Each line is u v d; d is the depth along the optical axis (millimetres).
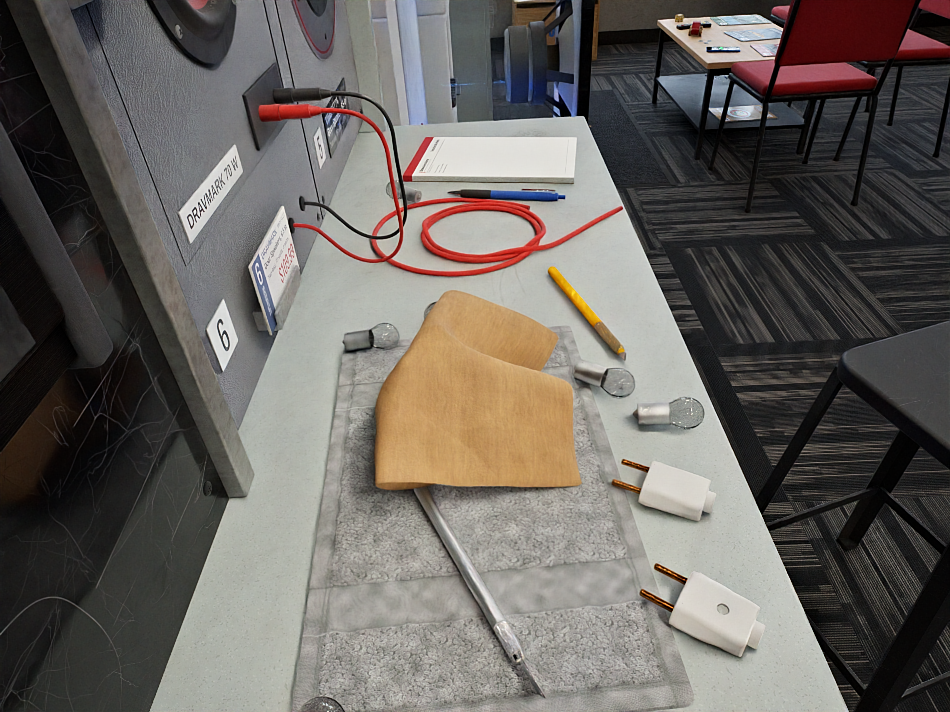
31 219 168
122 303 303
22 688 230
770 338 1975
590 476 409
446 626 334
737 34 3206
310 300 600
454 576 357
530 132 933
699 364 1893
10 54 238
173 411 347
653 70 4409
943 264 2262
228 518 402
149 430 322
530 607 340
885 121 3409
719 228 2555
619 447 433
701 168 3036
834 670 1180
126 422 302
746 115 3141
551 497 398
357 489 410
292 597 356
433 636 330
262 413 478
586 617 334
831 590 1306
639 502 388
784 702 300
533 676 311
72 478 262
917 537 1394
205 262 394
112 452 290
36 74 251
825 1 2189
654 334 532
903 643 859
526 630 330
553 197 738
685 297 2177
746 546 368
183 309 338
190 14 373
